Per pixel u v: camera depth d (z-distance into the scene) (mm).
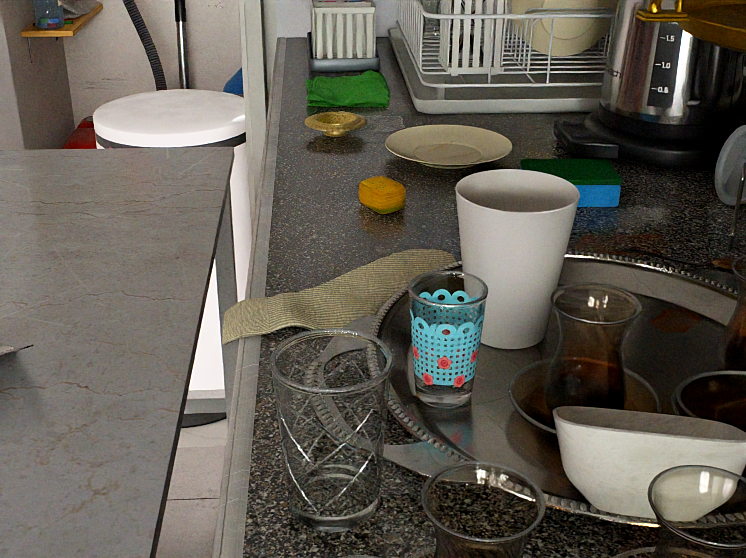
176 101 2070
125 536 786
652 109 1075
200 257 1281
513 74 1472
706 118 1072
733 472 488
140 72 3717
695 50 1041
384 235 915
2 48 2503
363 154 1133
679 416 580
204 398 1890
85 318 1125
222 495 564
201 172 1585
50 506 819
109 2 3593
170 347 1065
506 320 699
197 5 3619
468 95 1360
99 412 948
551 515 550
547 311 709
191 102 2064
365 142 1174
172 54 3695
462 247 699
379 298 786
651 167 1097
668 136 1081
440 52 1342
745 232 927
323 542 528
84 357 1044
